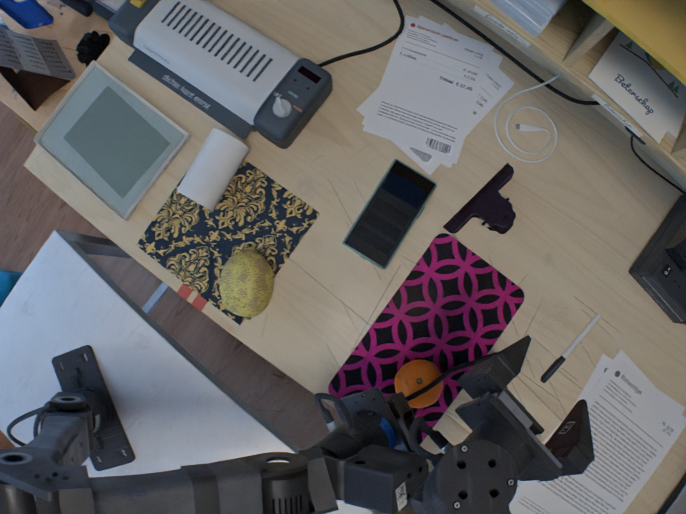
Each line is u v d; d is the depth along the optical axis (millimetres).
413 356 823
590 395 824
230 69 767
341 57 832
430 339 824
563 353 824
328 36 843
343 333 828
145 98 838
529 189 837
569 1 537
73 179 833
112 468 781
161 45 770
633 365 827
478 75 838
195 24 768
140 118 827
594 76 526
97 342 788
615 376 825
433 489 374
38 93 994
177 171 834
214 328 1722
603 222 836
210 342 1721
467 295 826
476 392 512
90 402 731
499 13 536
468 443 383
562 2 470
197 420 785
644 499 820
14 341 787
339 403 601
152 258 830
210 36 767
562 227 835
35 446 491
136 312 791
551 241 834
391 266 831
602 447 821
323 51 842
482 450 380
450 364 823
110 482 418
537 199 836
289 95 765
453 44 841
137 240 830
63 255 792
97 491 396
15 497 387
